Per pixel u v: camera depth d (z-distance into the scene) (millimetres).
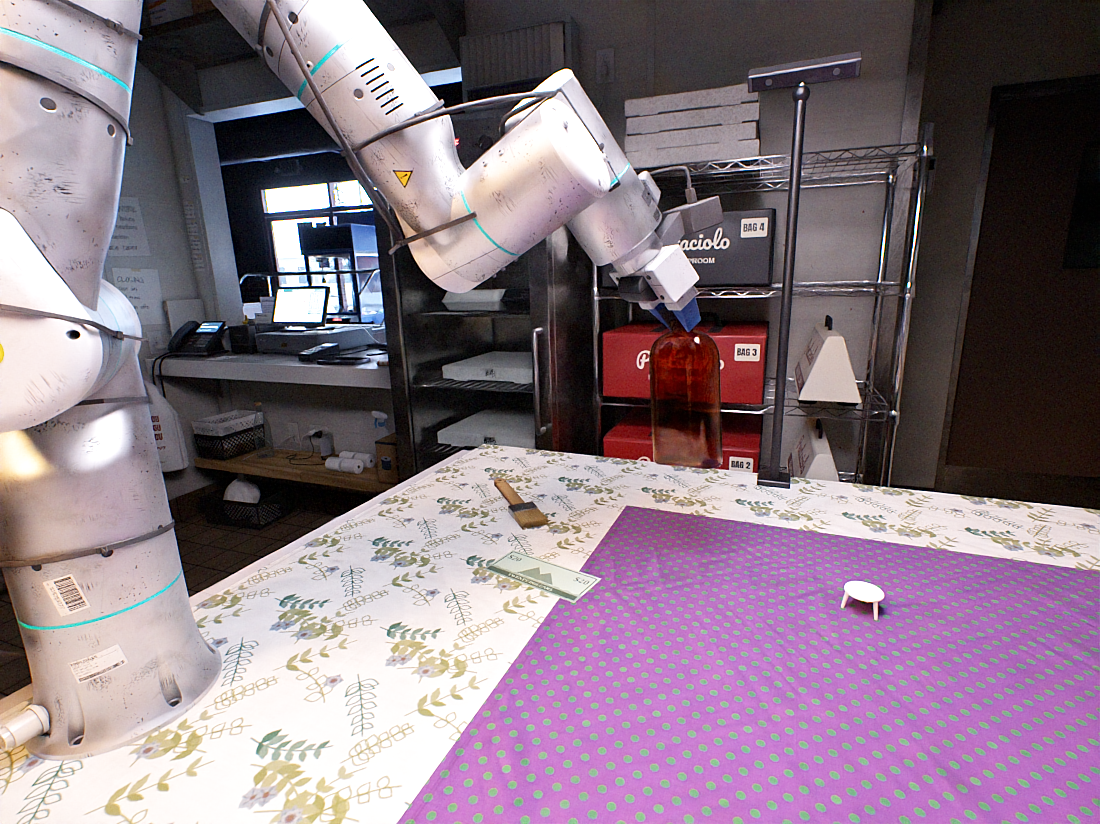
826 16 1782
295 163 7485
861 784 440
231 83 2659
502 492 1033
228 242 3040
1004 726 492
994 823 407
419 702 538
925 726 494
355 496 2981
